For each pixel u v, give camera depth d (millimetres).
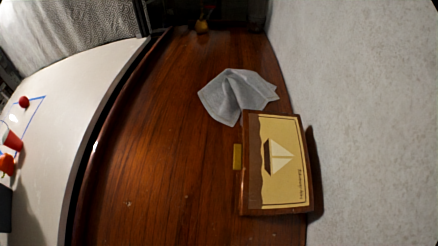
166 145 301
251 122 240
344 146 161
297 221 214
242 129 236
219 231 214
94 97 353
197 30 565
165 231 211
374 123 107
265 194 180
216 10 1301
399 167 66
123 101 353
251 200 176
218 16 1362
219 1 1207
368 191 101
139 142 304
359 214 104
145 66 441
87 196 215
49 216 160
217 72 424
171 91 384
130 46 512
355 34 118
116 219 212
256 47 514
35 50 459
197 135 314
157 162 281
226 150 296
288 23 345
